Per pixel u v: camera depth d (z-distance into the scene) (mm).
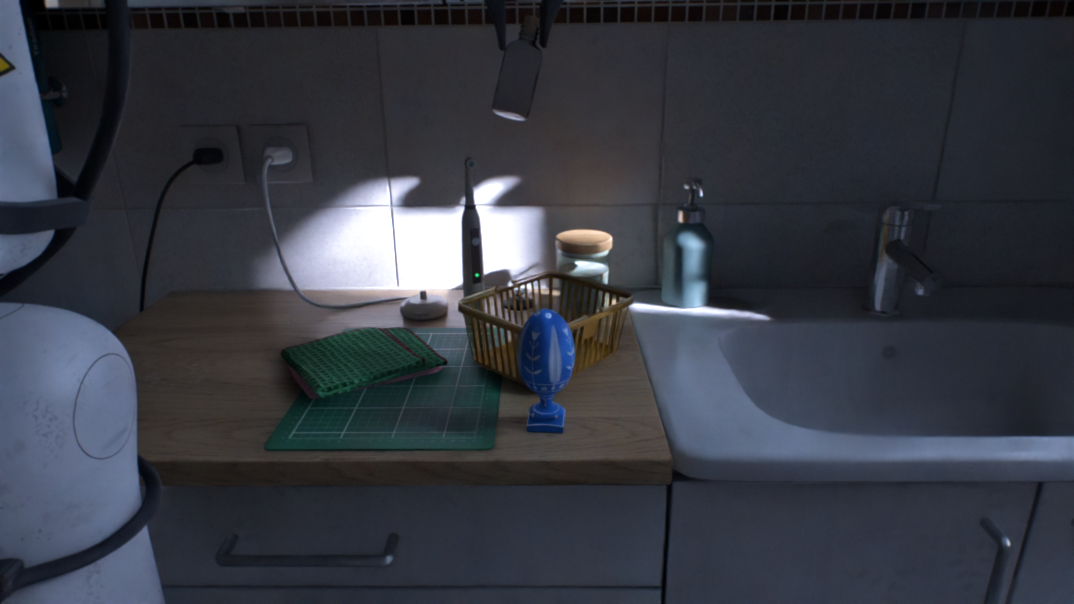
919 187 1052
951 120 1018
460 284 1114
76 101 1026
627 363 856
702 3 970
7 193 290
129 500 356
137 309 1137
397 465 670
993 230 1073
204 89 1017
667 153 1040
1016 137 1025
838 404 999
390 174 1056
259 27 989
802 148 1035
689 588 730
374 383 797
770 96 1010
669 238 1007
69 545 324
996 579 674
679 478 692
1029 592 726
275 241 979
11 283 356
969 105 1011
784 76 1000
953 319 976
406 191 1065
